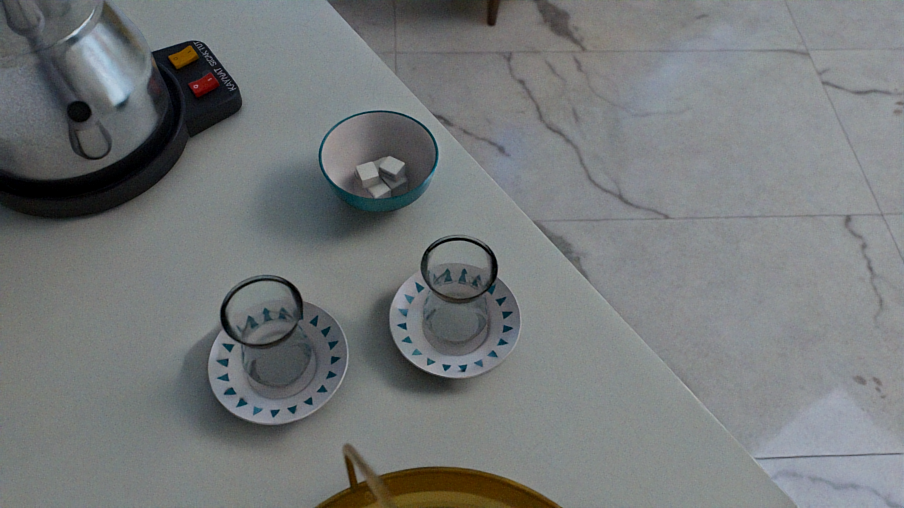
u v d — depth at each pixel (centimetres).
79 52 61.9
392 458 59.2
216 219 71.3
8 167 66.5
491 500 57.5
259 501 57.0
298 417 58.7
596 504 57.8
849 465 153.7
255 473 58.1
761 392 161.9
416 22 224.1
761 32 227.5
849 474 152.7
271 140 77.0
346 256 69.5
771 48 223.7
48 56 60.3
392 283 68.1
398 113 72.6
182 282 67.3
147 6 87.7
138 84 67.3
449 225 71.9
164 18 86.6
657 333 168.9
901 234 187.0
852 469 153.3
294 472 58.3
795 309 173.8
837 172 197.6
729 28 228.0
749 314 172.5
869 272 180.3
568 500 57.9
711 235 184.6
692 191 192.1
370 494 56.7
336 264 69.0
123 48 65.8
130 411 60.5
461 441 60.2
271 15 87.7
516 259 70.1
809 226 187.3
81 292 66.4
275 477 58.0
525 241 71.3
